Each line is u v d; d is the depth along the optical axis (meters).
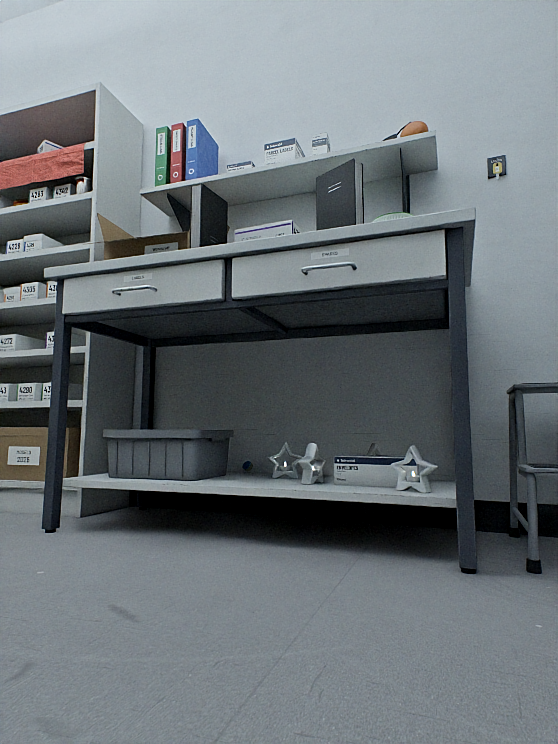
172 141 2.063
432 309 1.615
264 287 1.431
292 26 2.179
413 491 1.375
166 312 1.562
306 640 0.792
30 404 2.060
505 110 1.825
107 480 1.640
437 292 1.421
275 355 2.034
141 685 0.654
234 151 2.213
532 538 1.215
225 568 1.202
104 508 2.035
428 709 0.604
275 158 1.920
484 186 1.819
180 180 2.028
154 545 1.443
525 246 1.748
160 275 1.563
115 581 1.100
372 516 1.820
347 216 1.418
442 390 1.789
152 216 2.333
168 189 2.043
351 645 0.776
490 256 1.784
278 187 2.017
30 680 0.672
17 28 2.787
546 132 1.768
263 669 0.697
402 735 0.553
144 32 2.469
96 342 2.022
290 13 2.189
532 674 0.697
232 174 1.937
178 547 1.418
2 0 2.699
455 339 1.243
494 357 1.741
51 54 2.676
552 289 1.703
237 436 2.053
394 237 1.313
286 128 2.134
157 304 1.556
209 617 0.887
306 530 1.671
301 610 0.923
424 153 1.776
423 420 1.800
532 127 1.786
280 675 0.680
